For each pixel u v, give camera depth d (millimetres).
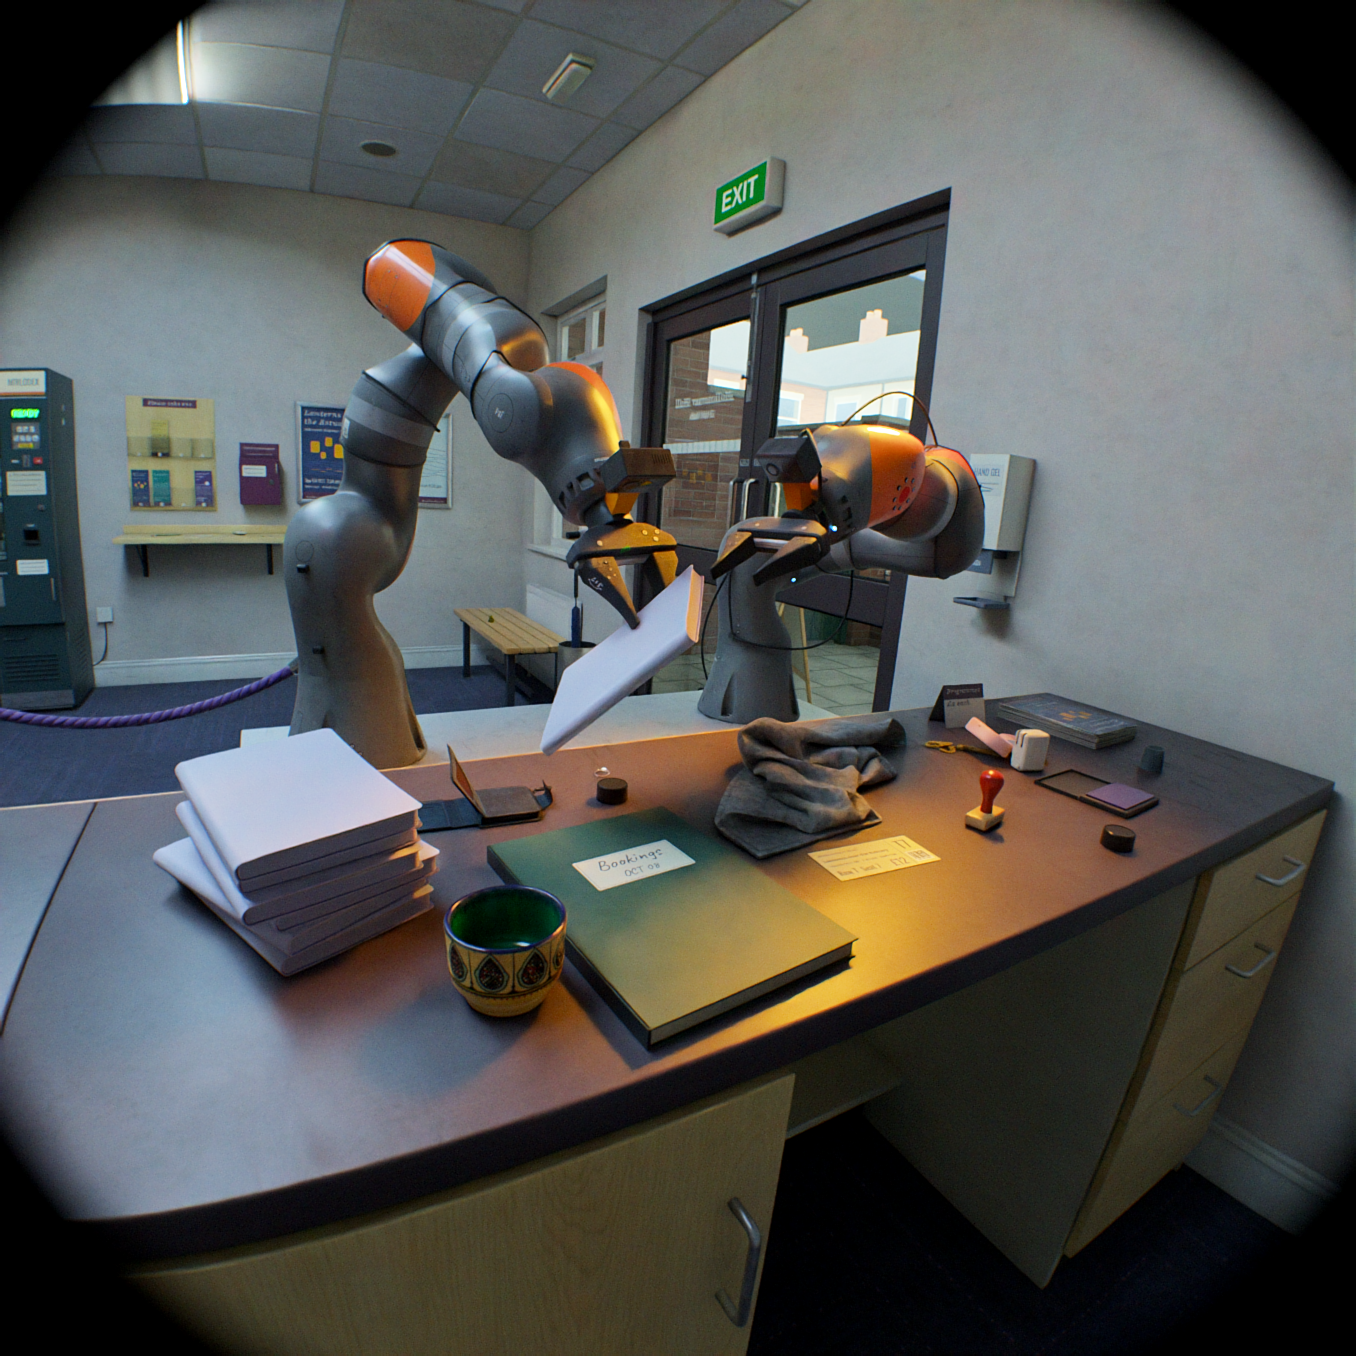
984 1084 1228
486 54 2550
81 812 735
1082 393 1533
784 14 2225
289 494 4344
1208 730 1353
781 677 1587
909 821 895
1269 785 1101
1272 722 1247
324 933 547
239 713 3785
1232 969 1018
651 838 762
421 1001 518
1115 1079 1009
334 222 4064
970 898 720
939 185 1806
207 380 3954
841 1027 556
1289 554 1201
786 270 2503
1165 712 1429
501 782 925
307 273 4070
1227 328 1250
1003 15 1550
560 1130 439
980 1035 1235
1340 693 1141
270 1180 356
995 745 1120
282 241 3953
